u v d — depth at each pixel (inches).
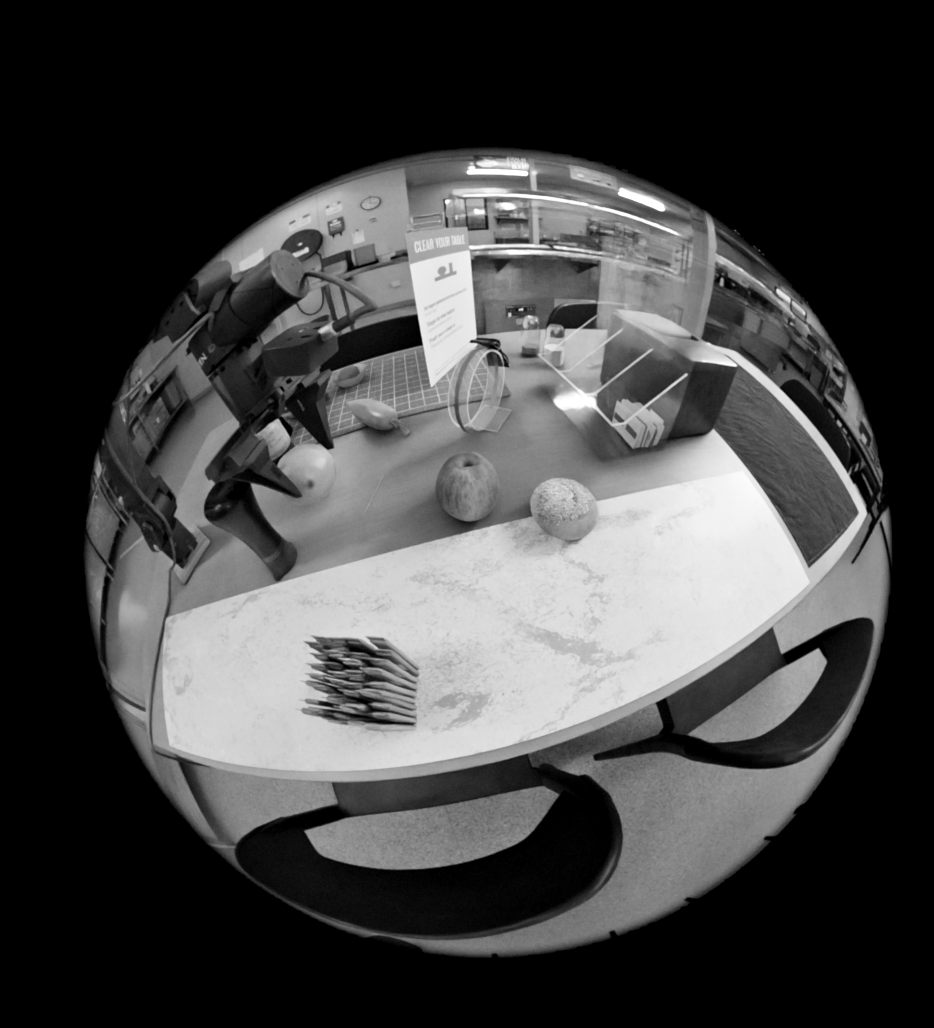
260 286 4.18
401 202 68.19
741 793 23.30
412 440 17.03
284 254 4.24
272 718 9.39
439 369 20.01
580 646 10.73
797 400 26.33
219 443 20.66
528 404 18.37
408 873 8.34
